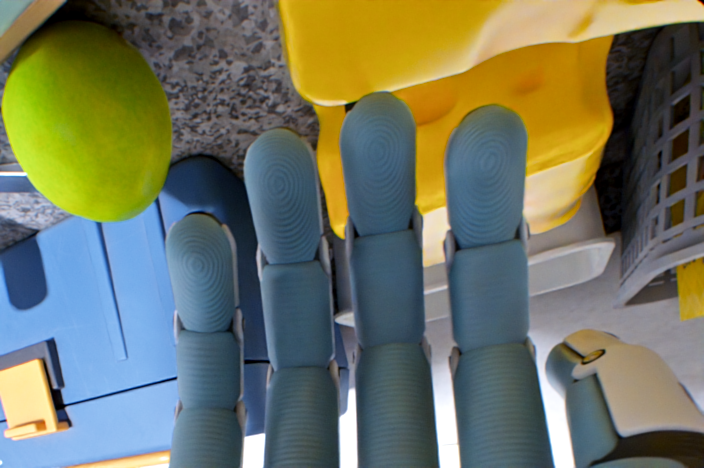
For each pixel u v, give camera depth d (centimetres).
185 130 25.0
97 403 32.9
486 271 8.7
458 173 7.9
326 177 19.0
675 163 22.7
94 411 33.3
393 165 8.1
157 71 20.7
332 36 8.8
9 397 34.4
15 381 33.8
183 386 9.2
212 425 9.1
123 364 31.3
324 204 36.8
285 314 9.5
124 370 31.3
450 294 9.5
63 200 19.0
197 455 8.8
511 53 15.3
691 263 30.5
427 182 17.2
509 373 8.8
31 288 33.8
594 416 6.7
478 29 9.2
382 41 9.1
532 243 29.2
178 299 8.3
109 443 33.9
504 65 15.5
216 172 27.4
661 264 23.2
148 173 18.8
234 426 9.4
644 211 26.5
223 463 8.9
